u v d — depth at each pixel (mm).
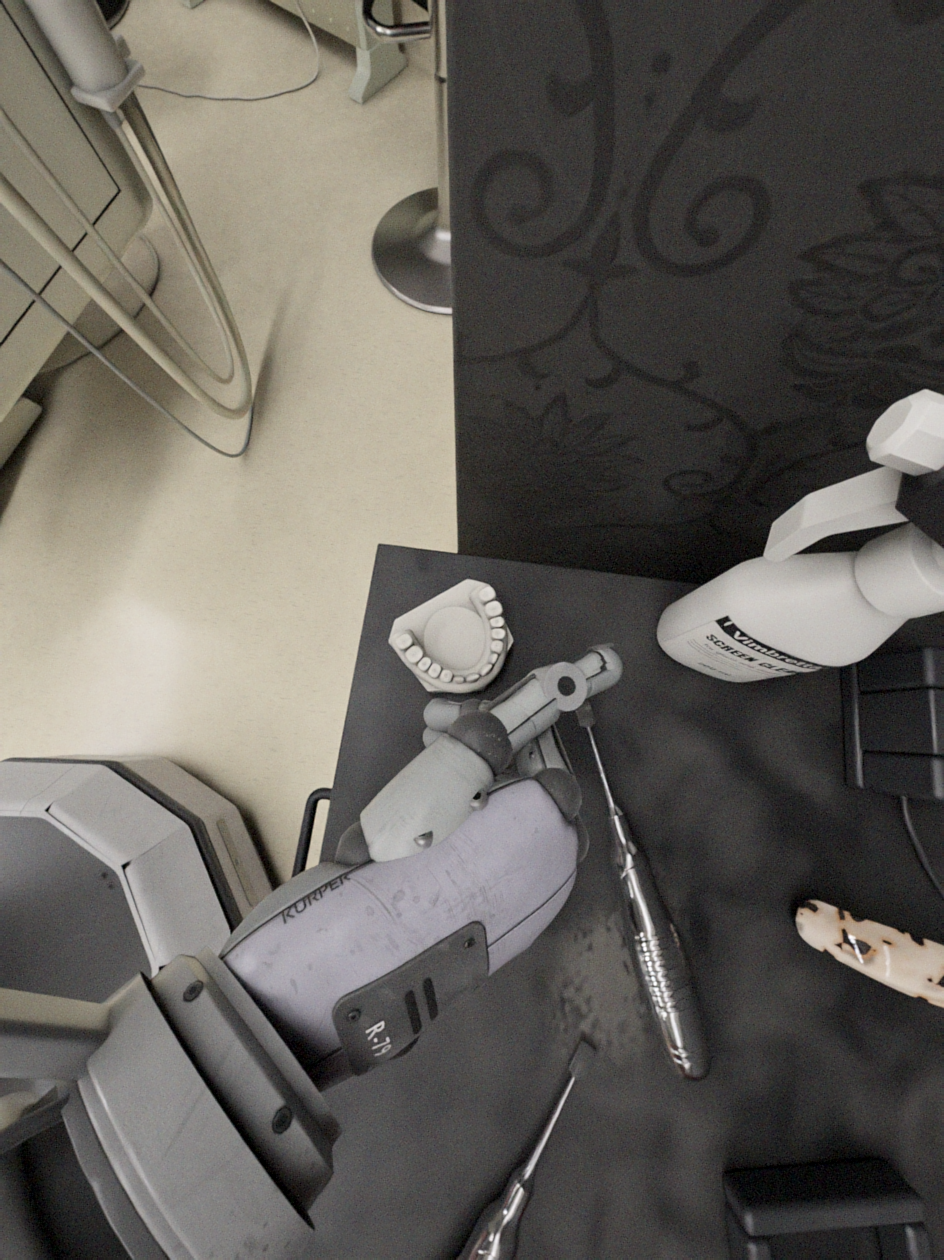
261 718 823
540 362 248
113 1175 69
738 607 196
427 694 268
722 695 270
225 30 1219
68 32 477
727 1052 230
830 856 251
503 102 146
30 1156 72
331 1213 215
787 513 156
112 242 631
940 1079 228
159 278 1034
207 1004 87
